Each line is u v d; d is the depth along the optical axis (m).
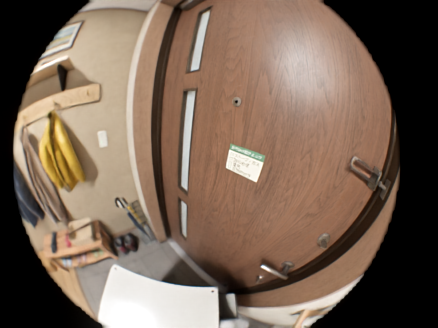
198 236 0.625
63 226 0.318
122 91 0.601
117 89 0.564
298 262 0.197
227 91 0.292
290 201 0.230
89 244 0.418
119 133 0.721
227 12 0.165
